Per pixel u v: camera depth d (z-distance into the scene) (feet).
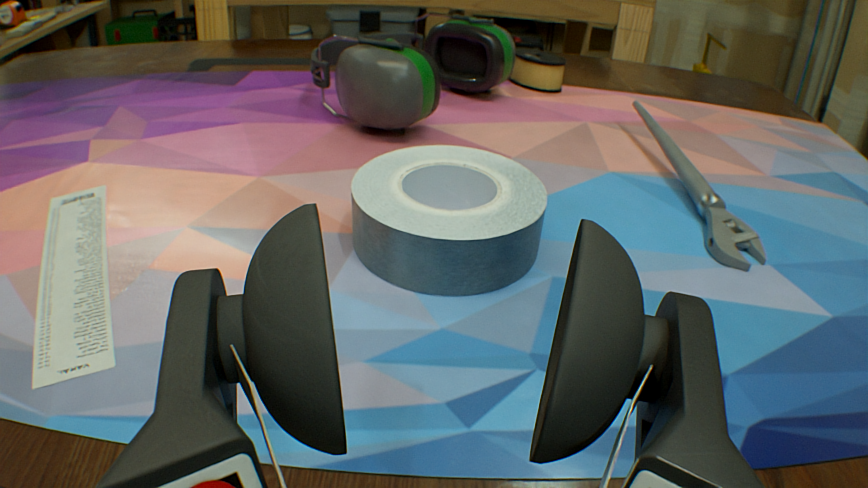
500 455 0.912
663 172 1.852
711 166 1.937
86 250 1.288
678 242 1.490
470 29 2.122
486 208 1.266
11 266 1.211
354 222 1.307
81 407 0.901
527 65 2.402
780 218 1.660
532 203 1.298
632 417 0.988
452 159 1.459
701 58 9.486
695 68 8.455
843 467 0.883
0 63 8.451
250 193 1.561
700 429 0.207
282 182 1.621
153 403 0.934
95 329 1.066
